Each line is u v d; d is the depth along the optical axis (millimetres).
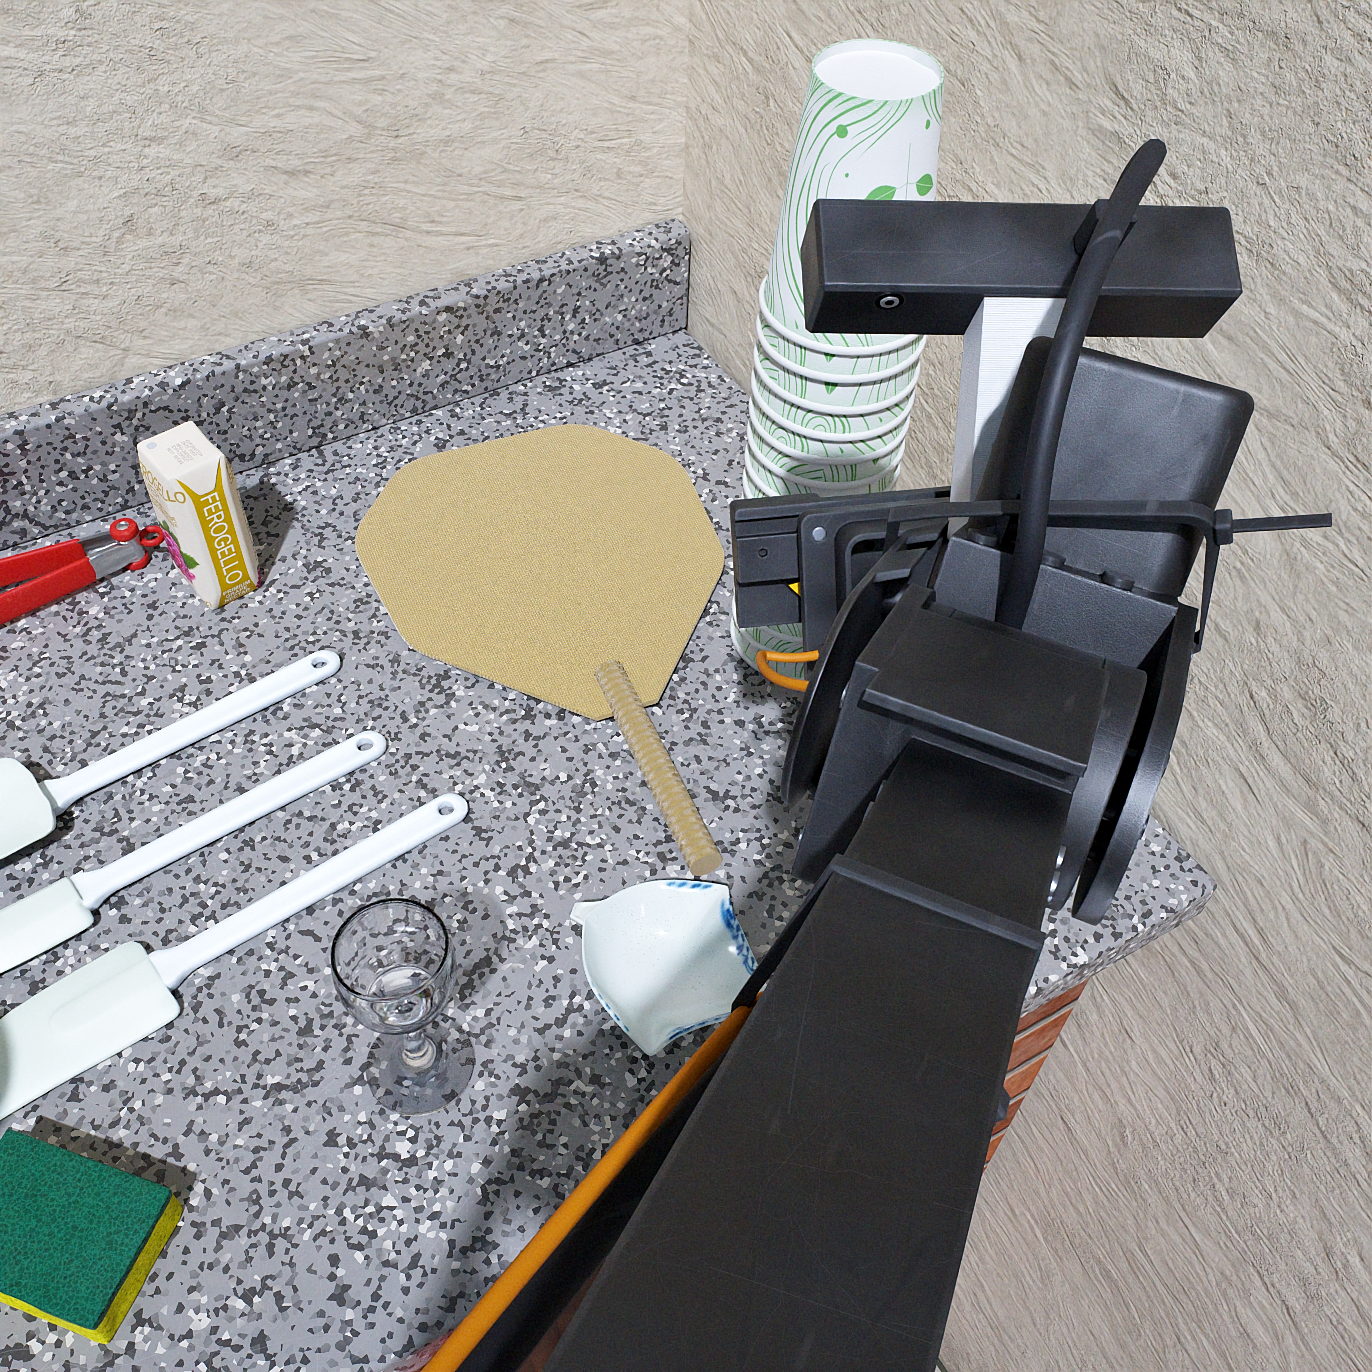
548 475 877
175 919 669
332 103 765
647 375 955
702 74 854
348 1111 609
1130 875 701
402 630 784
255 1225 576
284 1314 554
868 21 696
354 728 748
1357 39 474
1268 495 584
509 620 791
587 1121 609
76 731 741
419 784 725
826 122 544
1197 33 529
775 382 637
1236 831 682
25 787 696
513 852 699
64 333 776
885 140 540
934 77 554
